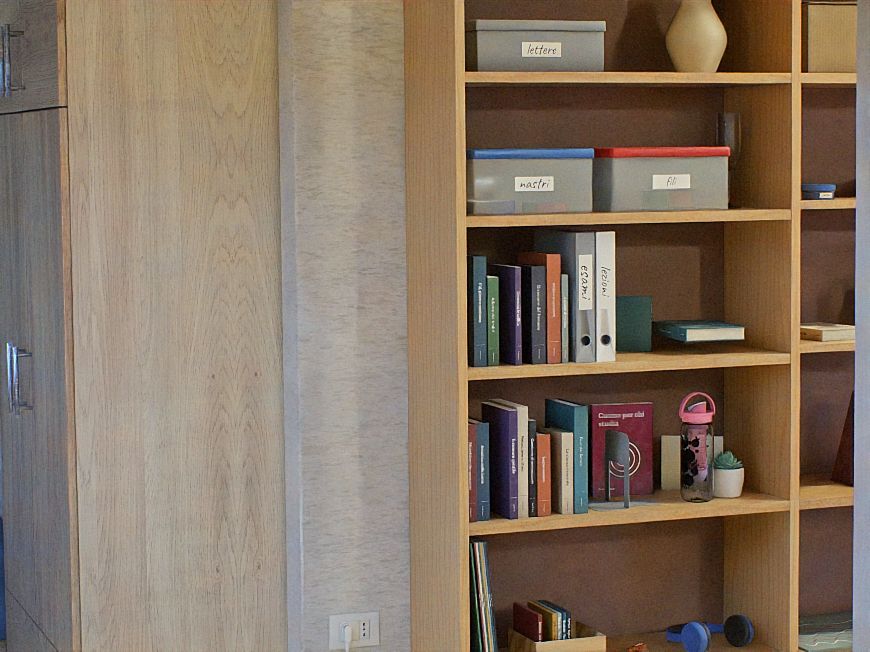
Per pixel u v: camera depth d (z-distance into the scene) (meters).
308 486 4.622
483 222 4.365
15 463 5.275
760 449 4.790
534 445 4.484
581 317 4.485
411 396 4.646
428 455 4.558
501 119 4.694
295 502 4.649
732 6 4.831
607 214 4.462
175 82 4.596
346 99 4.584
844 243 5.028
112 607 4.636
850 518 5.093
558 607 4.625
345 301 4.619
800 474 5.034
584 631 4.705
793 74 4.591
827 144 4.991
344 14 4.567
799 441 5.026
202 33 4.608
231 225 4.665
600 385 4.830
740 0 4.794
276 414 4.735
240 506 4.722
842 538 5.089
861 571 3.346
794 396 4.654
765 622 4.799
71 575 4.601
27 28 4.855
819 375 5.031
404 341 4.674
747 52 4.773
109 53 4.540
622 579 4.889
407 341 4.657
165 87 4.589
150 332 4.619
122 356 4.601
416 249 4.578
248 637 4.752
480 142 4.681
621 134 4.800
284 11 4.580
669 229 4.861
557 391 4.793
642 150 4.526
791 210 4.616
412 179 4.584
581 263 4.475
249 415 4.713
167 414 4.647
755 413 4.805
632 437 4.753
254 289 4.694
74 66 4.516
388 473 4.685
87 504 4.599
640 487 4.767
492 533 4.426
